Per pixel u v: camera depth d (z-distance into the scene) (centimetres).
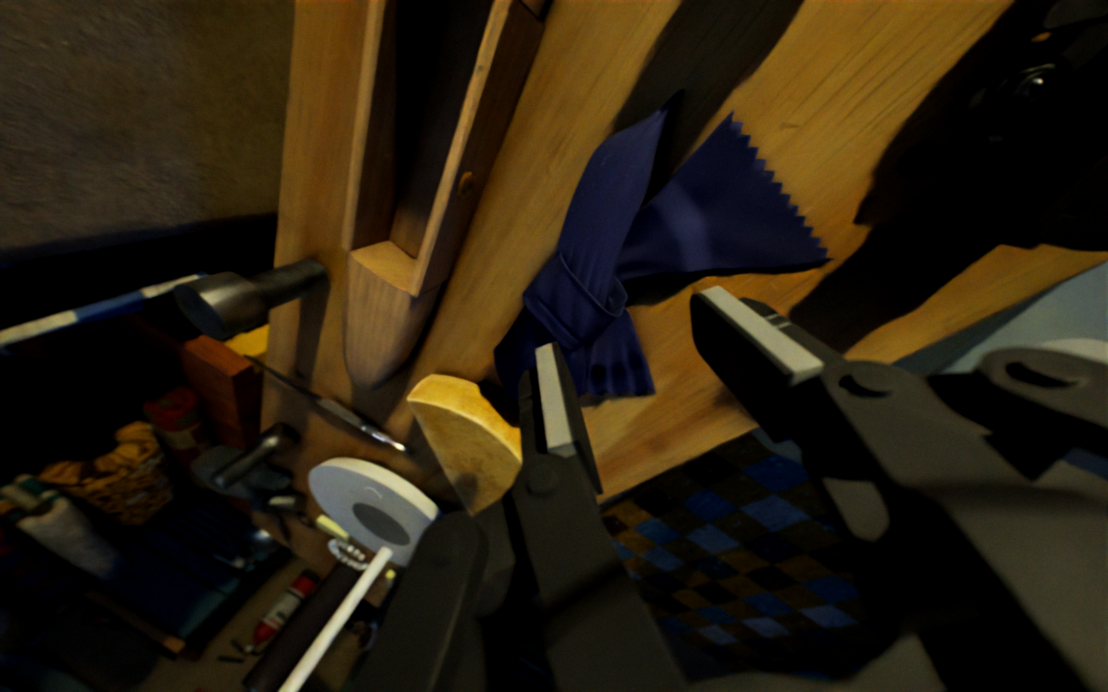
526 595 5.8
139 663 138.6
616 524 116.3
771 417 6.8
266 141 32.9
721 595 118.0
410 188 15.4
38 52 19.3
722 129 10.6
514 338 14.9
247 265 64.8
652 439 19.0
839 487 5.7
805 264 12.2
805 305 13.0
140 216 27.9
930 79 9.1
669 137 11.6
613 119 11.9
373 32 10.2
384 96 11.8
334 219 18.2
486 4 11.1
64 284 31.8
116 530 47.0
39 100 20.3
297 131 16.2
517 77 11.4
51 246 24.7
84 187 24.1
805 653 119.7
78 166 23.3
